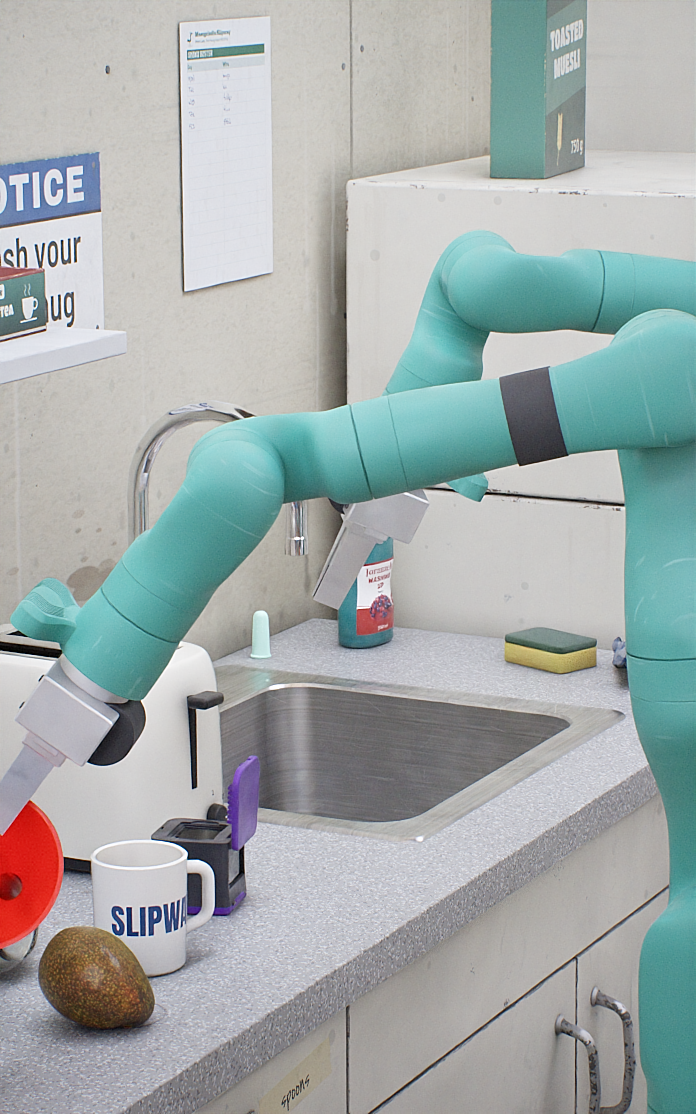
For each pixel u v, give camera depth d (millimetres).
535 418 2176
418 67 4035
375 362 3835
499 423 2181
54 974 2468
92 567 3424
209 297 3602
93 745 2236
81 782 2854
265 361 3737
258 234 3687
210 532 2194
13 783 2278
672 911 2254
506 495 3795
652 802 3373
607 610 3757
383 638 3755
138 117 3427
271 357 3750
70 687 2239
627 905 3333
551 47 3793
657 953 2254
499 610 3822
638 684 2242
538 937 3119
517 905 3064
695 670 2215
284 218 3748
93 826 2857
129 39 3397
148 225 3466
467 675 3609
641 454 2253
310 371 3843
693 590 2221
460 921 2845
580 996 3234
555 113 3830
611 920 3295
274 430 2241
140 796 2844
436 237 3766
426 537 3848
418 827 3011
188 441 3588
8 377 2830
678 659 2216
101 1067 2407
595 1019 3278
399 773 3528
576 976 3223
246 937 2703
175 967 2614
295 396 3814
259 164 3674
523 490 3777
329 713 3559
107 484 3437
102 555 3441
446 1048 2941
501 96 3801
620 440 2178
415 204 3771
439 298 2655
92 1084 2373
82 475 3388
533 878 2990
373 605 3733
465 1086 2989
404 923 2739
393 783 3533
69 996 2463
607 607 3756
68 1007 2468
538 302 2604
